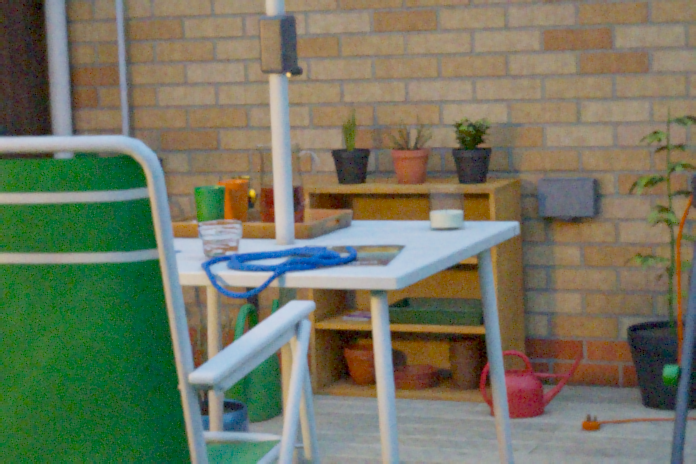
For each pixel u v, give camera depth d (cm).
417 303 578.1
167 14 605.0
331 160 590.2
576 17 554.7
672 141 548.6
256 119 598.0
